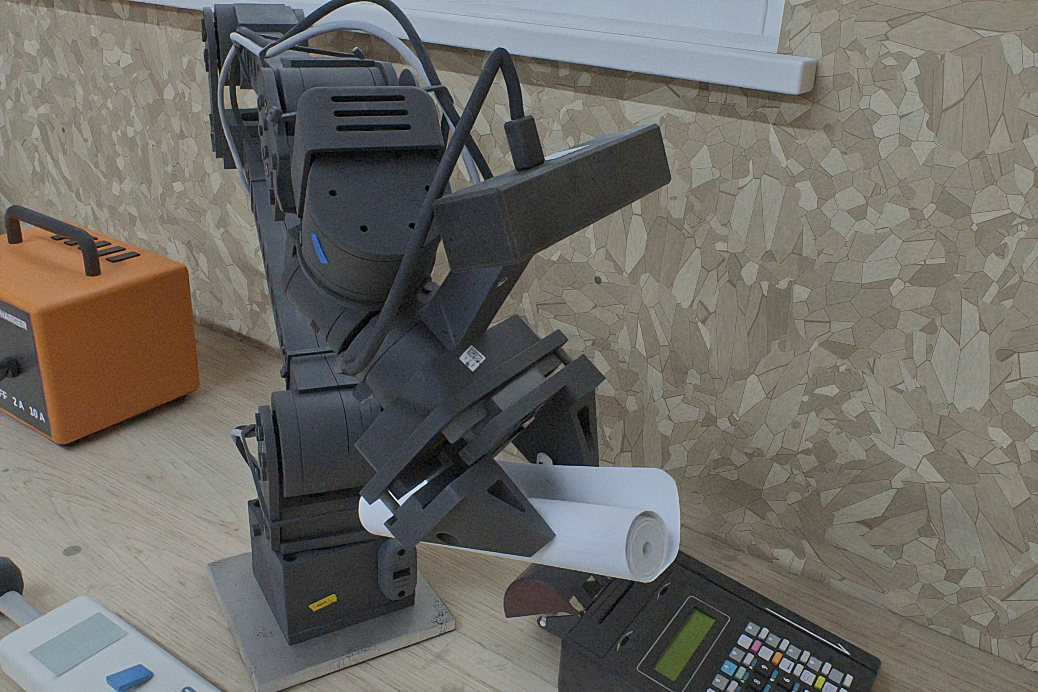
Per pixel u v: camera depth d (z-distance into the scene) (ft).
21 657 1.943
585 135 2.463
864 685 1.960
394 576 2.146
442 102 1.469
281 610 2.099
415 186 1.210
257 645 2.092
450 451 1.380
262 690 1.989
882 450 2.252
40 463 2.787
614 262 2.534
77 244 3.127
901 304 2.116
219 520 2.573
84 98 3.783
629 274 2.518
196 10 3.214
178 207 3.634
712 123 2.246
